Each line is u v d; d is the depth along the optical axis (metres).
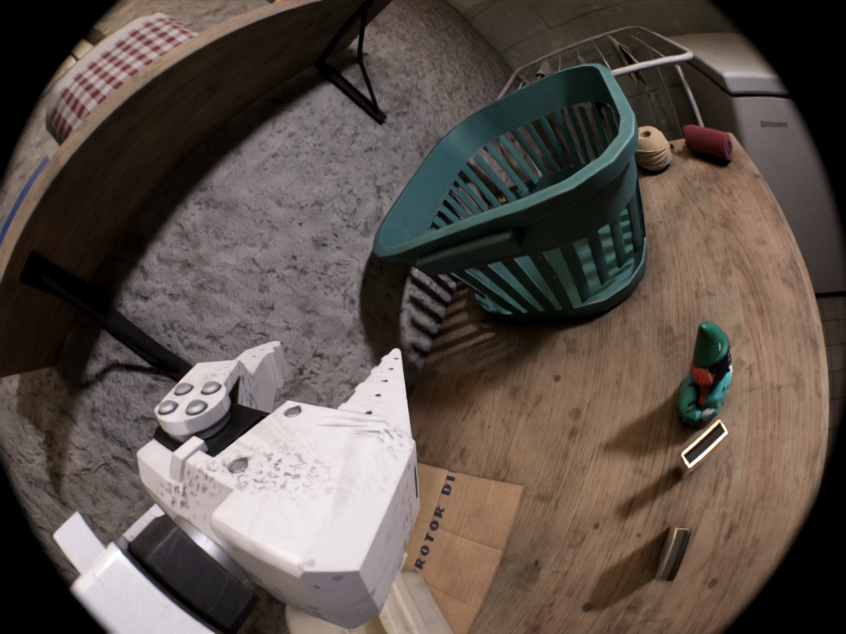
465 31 0.736
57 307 0.130
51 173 0.057
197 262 0.295
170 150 0.215
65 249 0.115
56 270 0.107
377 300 0.460
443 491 0.330
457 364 0.449
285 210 0.374
